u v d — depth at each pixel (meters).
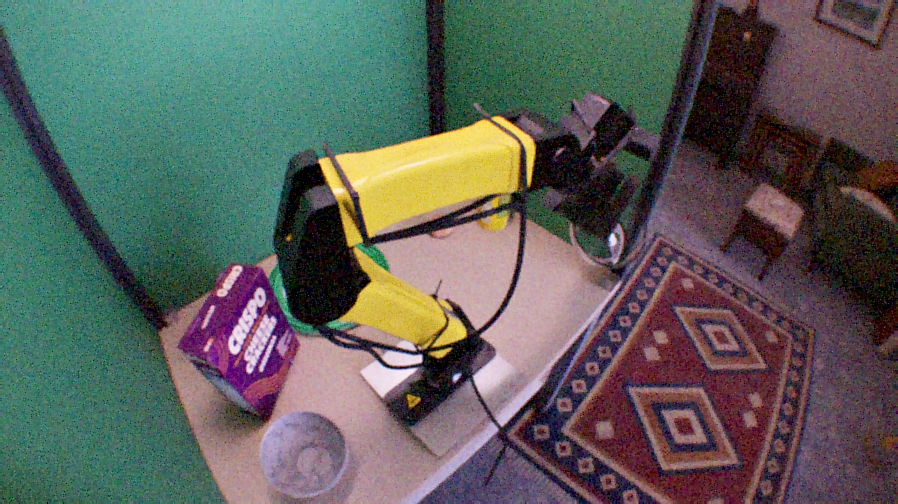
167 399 0.487
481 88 0.808
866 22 1.342
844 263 1.406
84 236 0.462
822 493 0.785
